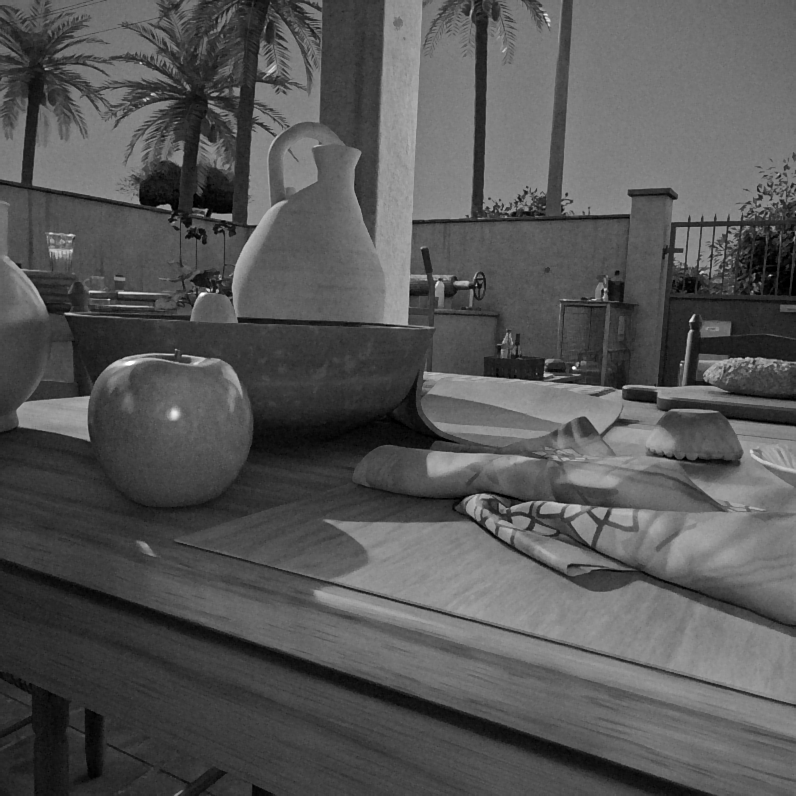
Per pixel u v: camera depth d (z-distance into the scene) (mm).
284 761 330
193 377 348
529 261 7040
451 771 287
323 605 263
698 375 2683
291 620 271
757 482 481
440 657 241
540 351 7061
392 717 299
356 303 793
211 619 291
